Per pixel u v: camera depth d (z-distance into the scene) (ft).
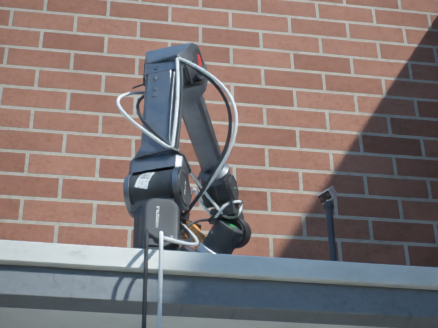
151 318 4.163
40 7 9.366
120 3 9.564
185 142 8.764
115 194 8.339
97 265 3.689
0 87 8.763
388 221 8.653
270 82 9.320
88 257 3.700
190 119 5.037
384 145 9.124
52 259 3.667
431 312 3.888
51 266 3.680
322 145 9.002
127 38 9.330
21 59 8.978
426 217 8.745
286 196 8.620
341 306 3.826
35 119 8.633
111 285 3.689
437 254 8.544
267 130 8.993
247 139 8.898
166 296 3.707
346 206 8.667
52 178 8.324
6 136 8.483
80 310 3.733
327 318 3.856
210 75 4.378
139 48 9.285
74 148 8.531
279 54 9.538
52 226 8.067
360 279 3.874
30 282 3.633
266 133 8.972
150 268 3.724
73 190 8.292
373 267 3.916
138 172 4.247
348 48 9.736
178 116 4.288
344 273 3.875
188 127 5.073
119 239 8.103
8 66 8.909
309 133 9.055
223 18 9.680
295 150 8.919
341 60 9.630
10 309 4.045
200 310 3.756
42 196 8.209
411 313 3.868
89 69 9.045
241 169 8.701
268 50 9.543
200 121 5.041
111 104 8.863
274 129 9.013
